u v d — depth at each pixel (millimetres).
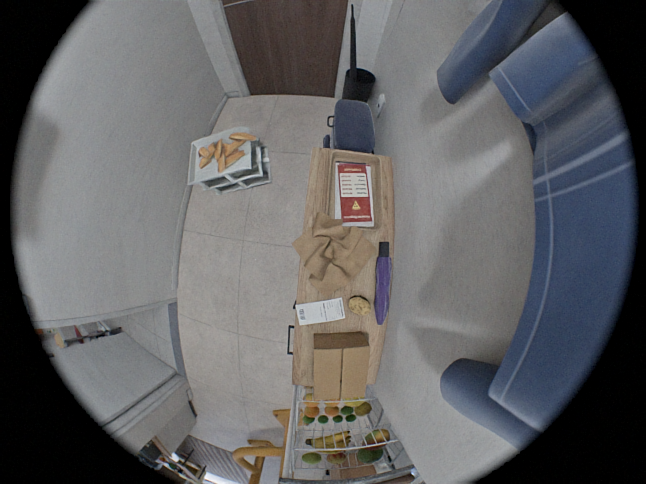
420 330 327
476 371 103
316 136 1189
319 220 518
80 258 204
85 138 199
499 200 187
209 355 765
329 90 1224
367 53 849
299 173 1112
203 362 740
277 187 1080
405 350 356
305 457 169
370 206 594
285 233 1016
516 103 89
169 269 814
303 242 556
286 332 869
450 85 212
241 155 843
